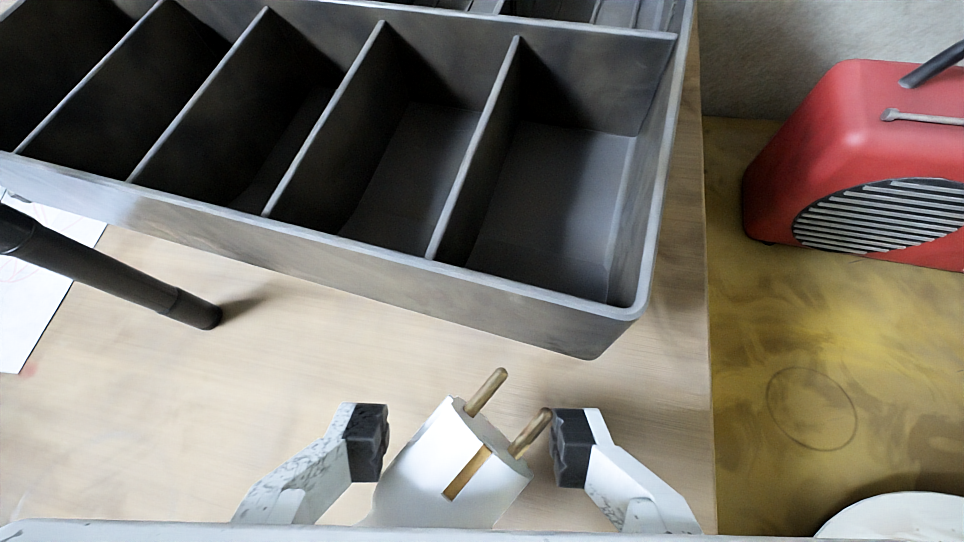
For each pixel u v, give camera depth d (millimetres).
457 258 131
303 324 208
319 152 134
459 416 110
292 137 187
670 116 108
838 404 274
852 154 229
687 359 182
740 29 328
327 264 122
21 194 178
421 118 184
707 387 176
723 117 393
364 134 157
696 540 75
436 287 108
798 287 311
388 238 154
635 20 198
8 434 198
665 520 86
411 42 158
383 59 157
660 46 129
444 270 96
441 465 105
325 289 216
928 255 285
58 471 188
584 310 89
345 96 140
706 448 166
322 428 184
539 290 91
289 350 203
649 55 133
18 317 227
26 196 179
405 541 73
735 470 263
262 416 189
